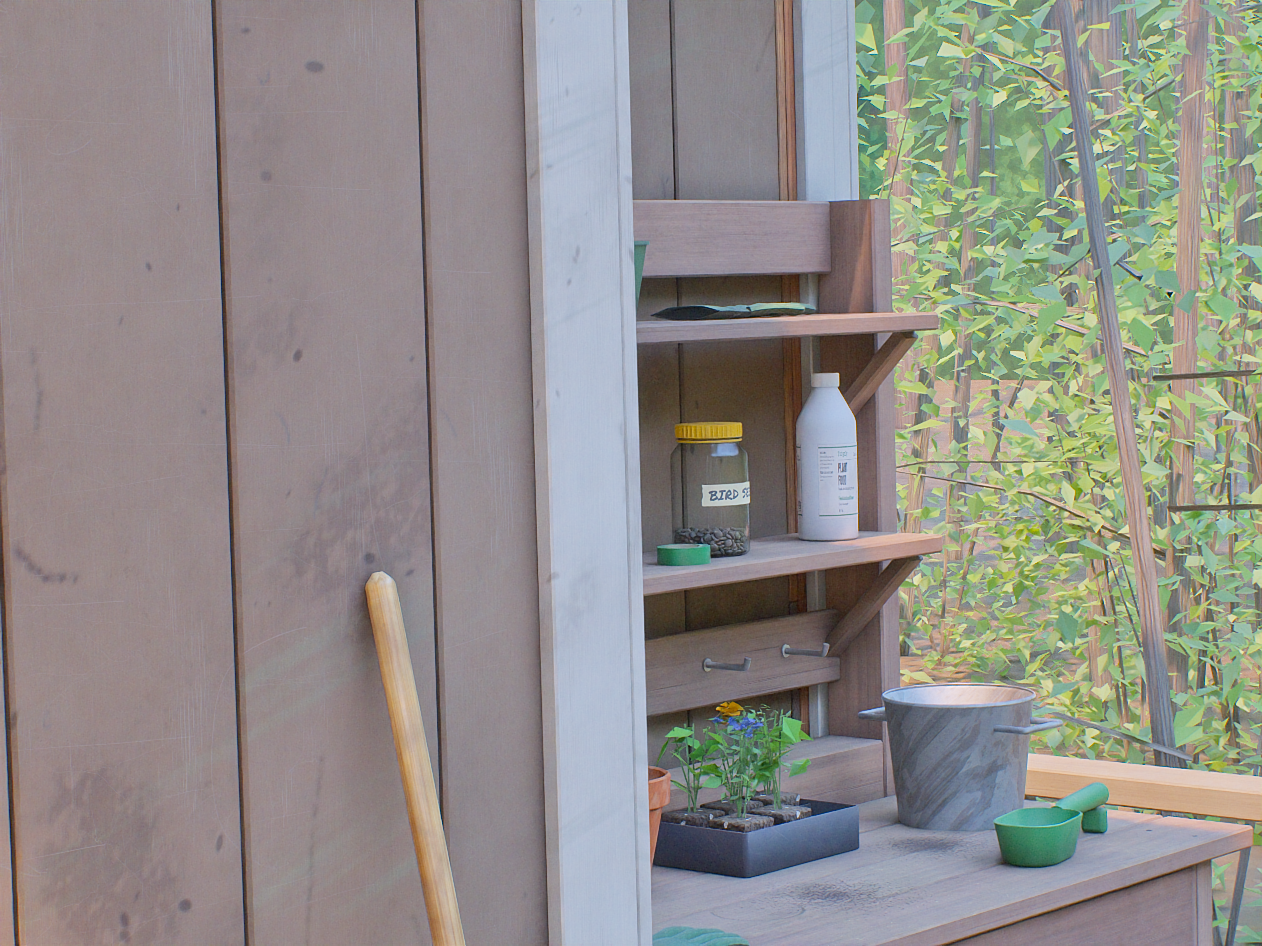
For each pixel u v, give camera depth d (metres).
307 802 2.148
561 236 2.312
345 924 2.179
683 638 3.466
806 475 3.526
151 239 2.029
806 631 3.641
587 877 2.351
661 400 3.502
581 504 2.337
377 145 2.187
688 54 3.526
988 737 3.401
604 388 2.354
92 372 1.993
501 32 2.283
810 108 3.675
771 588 3.666
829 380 3.527
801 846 3.244
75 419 1.983
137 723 2.029
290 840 2.137
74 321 1.981
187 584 2.059
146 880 2.037
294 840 2.140
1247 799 3.628
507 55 2.288
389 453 2.203
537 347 2.309
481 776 2.284
